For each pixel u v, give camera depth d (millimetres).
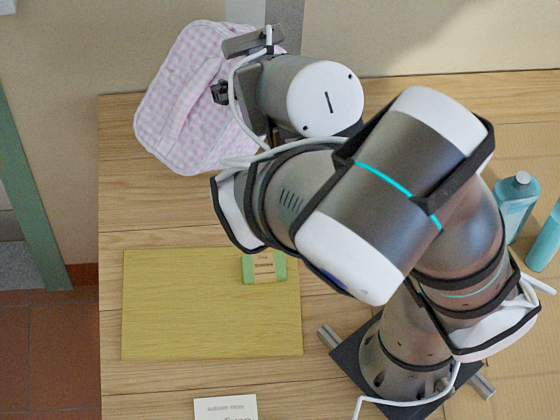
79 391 2380
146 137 1528
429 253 885
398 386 1451
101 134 1755
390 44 1767
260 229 1031
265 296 1586
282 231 916
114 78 1776
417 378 1415
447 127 785
